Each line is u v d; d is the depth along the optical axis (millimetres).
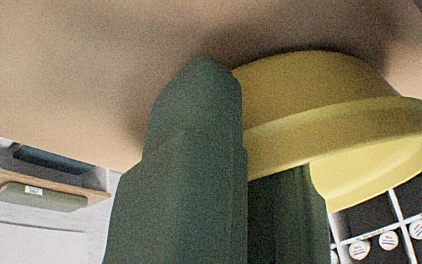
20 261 1161
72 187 1345
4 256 1101
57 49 80
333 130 63
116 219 55
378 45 106
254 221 68
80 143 134
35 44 76
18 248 1184
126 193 56
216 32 88
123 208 54
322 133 63
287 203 60
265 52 100
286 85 81
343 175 165
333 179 170
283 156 63
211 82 59
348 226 1536
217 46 94
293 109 74
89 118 117
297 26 91
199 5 77
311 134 64
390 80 133
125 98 110
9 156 1365
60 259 1358
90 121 119
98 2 69
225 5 79
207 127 52
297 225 57
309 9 84
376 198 1525
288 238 55
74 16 71
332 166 171
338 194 170
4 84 86
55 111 107
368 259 1432
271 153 65
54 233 1402
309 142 63
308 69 84
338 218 1309
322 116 66
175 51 92
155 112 74
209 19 83
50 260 1305
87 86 98
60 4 66
